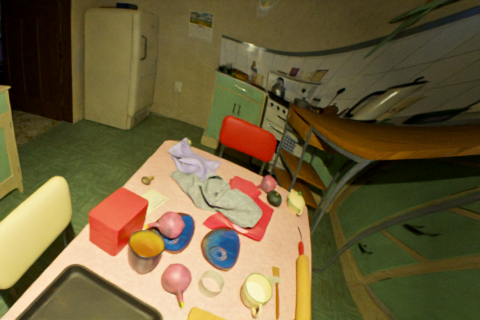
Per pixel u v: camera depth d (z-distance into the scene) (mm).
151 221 774
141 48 2125
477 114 1387
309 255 670
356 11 1473
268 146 1168
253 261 667
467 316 963
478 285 984
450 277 1030
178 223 674
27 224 680
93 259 679
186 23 2129
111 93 2600
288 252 684
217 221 744
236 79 1947
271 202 822
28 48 2517
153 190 876
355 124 1209
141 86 2499
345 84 1621
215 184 855
